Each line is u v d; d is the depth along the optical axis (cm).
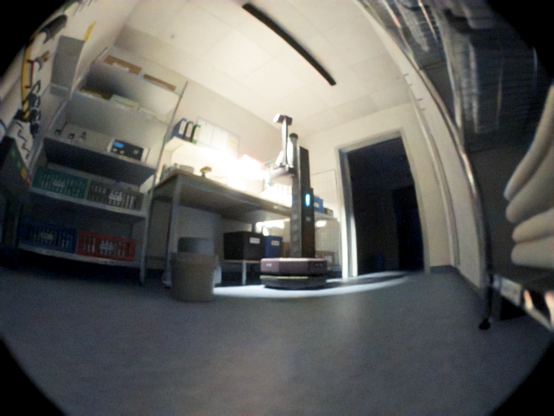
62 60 52.1
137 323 45.7
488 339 23.4
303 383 24.7
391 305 77.8
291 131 361.9
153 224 179.9
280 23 156.7
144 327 43.8
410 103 257.9
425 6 28.5
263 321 64.0
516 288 14.1
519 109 23.8
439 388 15.4
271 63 214.9
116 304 60.0
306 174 189.0
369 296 107.5
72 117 113.7
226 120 269.9
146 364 25.0
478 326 32.1
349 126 322.5
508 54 12.8
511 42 10.0
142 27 135.0
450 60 20.5
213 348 38.0
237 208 215.4
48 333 20.2
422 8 29.4
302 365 31.5
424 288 110.8
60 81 66.1
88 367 17.0
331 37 171.4
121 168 133.1
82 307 44.8
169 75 207.8
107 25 84.5
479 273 37.9
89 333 29.4
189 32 158.4
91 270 128.3
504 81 19.1
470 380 13.7
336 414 15.7
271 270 157.2
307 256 165.8
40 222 78.1
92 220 137.4
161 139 197.0
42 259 96.7
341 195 306.1
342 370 28.2
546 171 11.0
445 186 149.0
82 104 103.8
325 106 292.6
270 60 210.5
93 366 18.0
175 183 139.5
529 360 7.9
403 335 41.0
